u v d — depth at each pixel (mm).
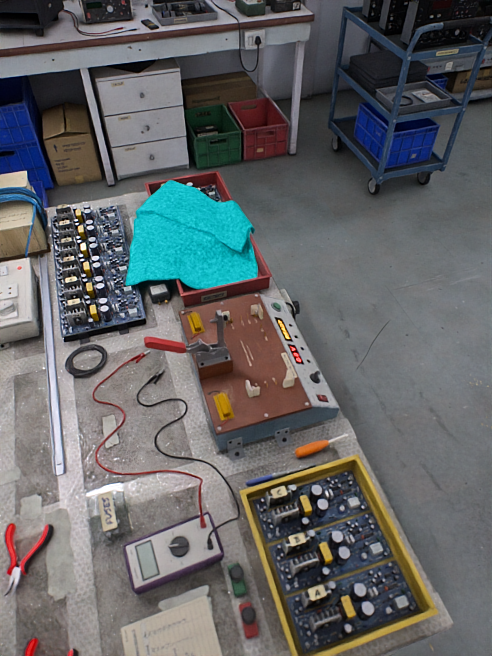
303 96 3762
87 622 815
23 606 831
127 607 830
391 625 779
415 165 2837
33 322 1187
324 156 3229
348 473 975
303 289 2407
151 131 2867
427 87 2730
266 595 841
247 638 787
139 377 1142
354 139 3037
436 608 795
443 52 2304
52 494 959
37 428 1055
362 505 925
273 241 2651
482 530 1645
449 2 2230
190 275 1337
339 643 789
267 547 886
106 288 1303
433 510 1690
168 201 1509
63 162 2903
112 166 3154
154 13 2566
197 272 1356
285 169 3125
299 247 2617
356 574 853
